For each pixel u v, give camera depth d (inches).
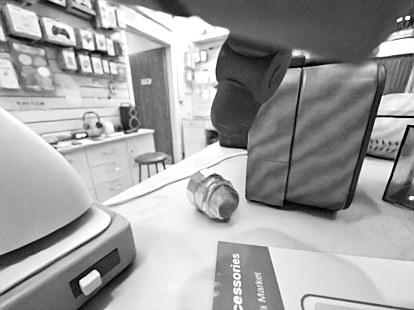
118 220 4.23
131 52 126.96
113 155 64.64
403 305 3.34
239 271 4.06
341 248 4.69
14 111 50.07
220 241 4.94
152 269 4.26
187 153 130.08
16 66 48.98
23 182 3.02
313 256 4.43
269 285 3.74
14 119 3.11
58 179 3.51
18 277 2.77
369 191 7.51
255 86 2.86
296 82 5.01
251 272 4.03
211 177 5.97
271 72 2.79
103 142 59.80
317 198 5.65
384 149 10.88
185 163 11.74
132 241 4.26
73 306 3.26
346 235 5.13
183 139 132.24
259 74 2.72
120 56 75.78
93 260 3.45
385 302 3.39
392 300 3.42
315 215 6.06
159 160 65.51
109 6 65.65
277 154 5.79
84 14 60.47
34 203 3.14
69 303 3.19
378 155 11.30
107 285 3.91
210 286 3.82
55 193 3.43
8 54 45.85
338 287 3.68
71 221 4.09
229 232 5.39
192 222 5.90
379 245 4.75
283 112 5.35
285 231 5.36
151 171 83.91
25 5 49.46
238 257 4.43
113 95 76.47
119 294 3.72
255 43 2.53
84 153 55.37
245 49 2.65
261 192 6.44
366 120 4.56
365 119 4.55
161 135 128.48
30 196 3.10
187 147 128.47
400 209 6.24
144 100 126.33
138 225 5.83
